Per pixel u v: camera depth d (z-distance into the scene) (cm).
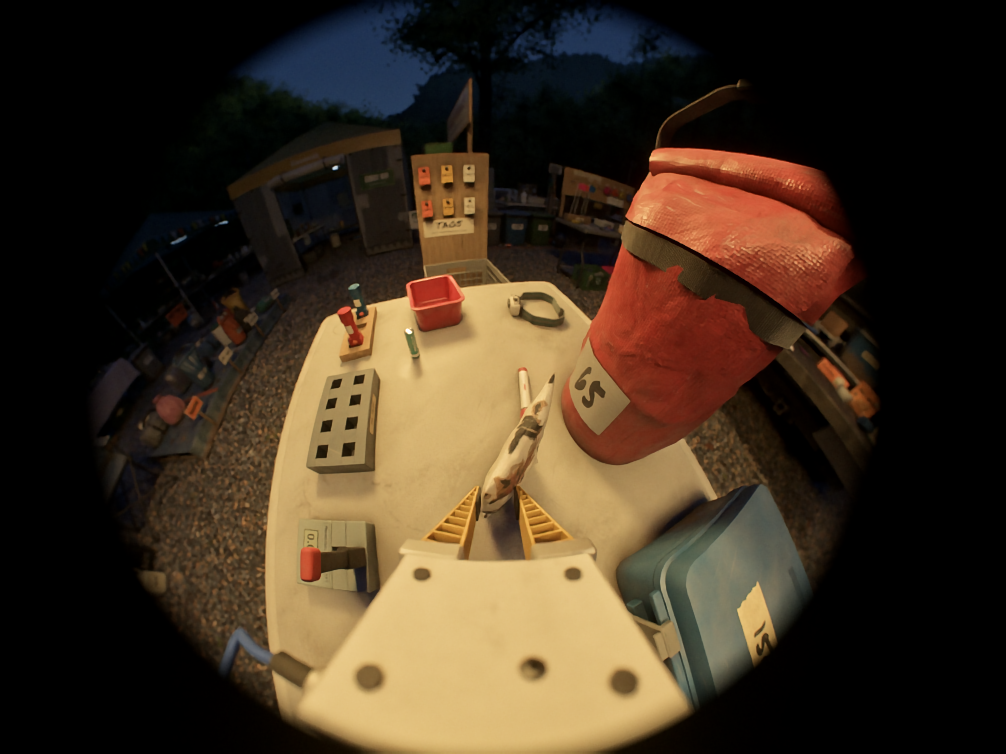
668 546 14.3
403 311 54.4
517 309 50.4
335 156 173.9
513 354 43.3
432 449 30.2
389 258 304.4
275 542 17.5
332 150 165.5
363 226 276.2
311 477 25.3
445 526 10.1
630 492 24.7
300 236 263.5
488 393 37.0
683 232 9.4
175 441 66.9
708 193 8.0
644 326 15.3
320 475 25.8
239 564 46.4
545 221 310.4
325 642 10.3
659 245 11.6
